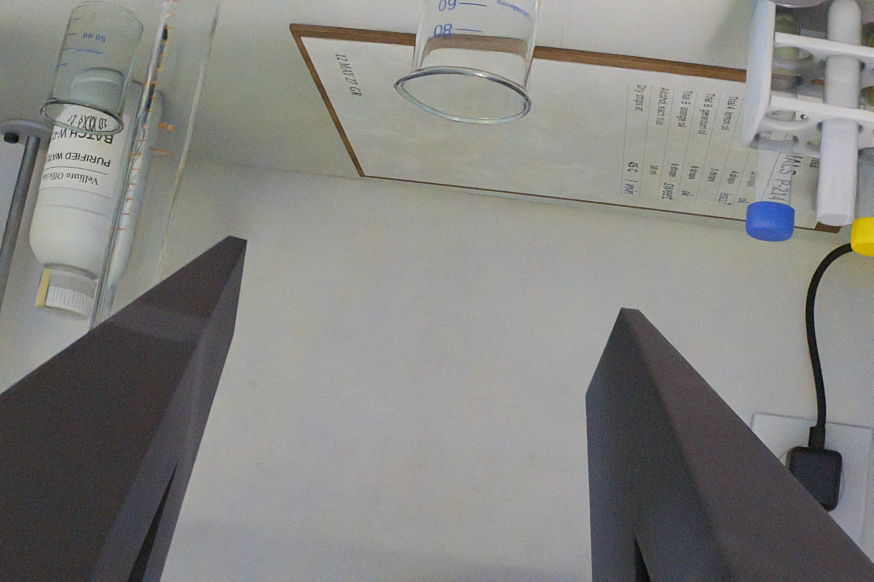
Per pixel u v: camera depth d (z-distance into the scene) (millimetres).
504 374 886
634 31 619
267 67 733
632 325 103
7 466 73
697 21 597
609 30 622
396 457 877
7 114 877
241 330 904
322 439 883
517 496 866
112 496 73
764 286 891
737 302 889
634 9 597
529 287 900
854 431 853
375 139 807
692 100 673
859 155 553
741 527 83
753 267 894
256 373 896
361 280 908
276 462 881
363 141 814
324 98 756
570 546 856
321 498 873
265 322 905
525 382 884
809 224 828
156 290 92
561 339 890
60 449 75
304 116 801
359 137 808
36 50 755
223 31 693
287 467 879
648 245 903
